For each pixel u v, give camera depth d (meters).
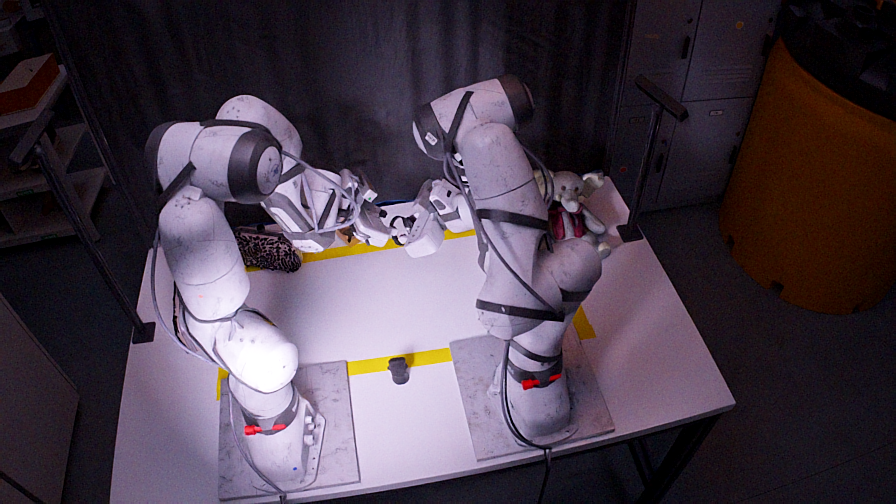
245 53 1.330
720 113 2.433
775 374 2.153
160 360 1.373
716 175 2.700
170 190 0.790
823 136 1.909
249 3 1.251
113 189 3.134
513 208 0.959
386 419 1.258
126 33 1.224
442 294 1.501
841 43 1.692
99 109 1.336
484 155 0.944
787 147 2.088
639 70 2.221
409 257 1.595
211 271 0.816
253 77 1.379
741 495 1.821
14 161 0.917
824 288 2.251
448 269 1.560
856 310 2.341
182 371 1.351
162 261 1.615
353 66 1.420
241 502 1.120
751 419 2.025
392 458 1.192
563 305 1.023
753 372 2.169
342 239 1.643
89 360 2.303
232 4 1.238
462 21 1.392
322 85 1.436
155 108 1.381
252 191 0.790
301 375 1.324
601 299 1.470
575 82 1.574
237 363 0.919
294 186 1.019
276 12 1.278
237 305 0.886
